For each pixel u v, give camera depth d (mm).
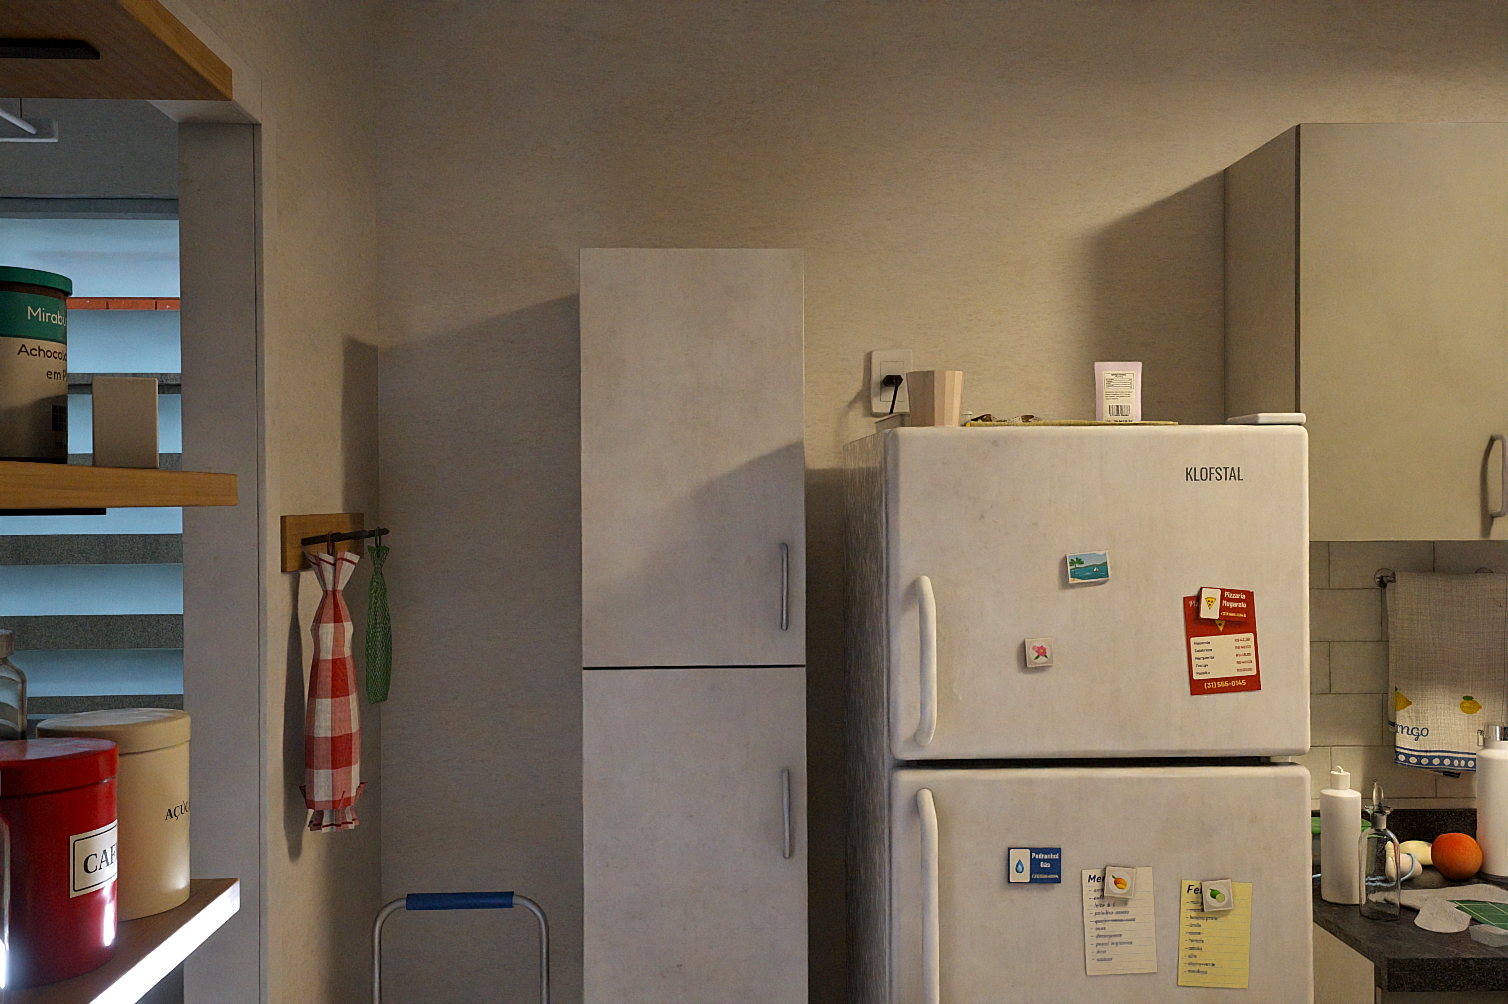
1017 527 1937
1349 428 2303
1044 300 2614
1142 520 1943
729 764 2182
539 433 2580
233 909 1011
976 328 2610
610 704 2175
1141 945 1945
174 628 3741
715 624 2181
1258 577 1949
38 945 801
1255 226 2474
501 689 2580
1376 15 2635
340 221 2307
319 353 2170
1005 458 1936
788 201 2596
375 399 2547
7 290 916
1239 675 1948
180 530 2678
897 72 2602
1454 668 2557
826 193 2598
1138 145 2619
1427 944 2093
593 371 2172
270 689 1871
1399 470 2306
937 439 1932
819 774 2602
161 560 3739
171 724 946
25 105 2544
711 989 2183
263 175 1859
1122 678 1943
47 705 3730
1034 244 2613
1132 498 1942
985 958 1937
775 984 2187
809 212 2597
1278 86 2629
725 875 2183
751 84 2592
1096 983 1943
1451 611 2561
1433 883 2419
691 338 2177
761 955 2186
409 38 2569
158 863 938
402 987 2575
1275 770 1955
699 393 2178
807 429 2599
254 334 1857
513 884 2582
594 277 2171
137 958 847
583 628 2173
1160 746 1945
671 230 2588
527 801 2582
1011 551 1936
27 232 2570
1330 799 2298
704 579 2180
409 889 2575
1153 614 1944
